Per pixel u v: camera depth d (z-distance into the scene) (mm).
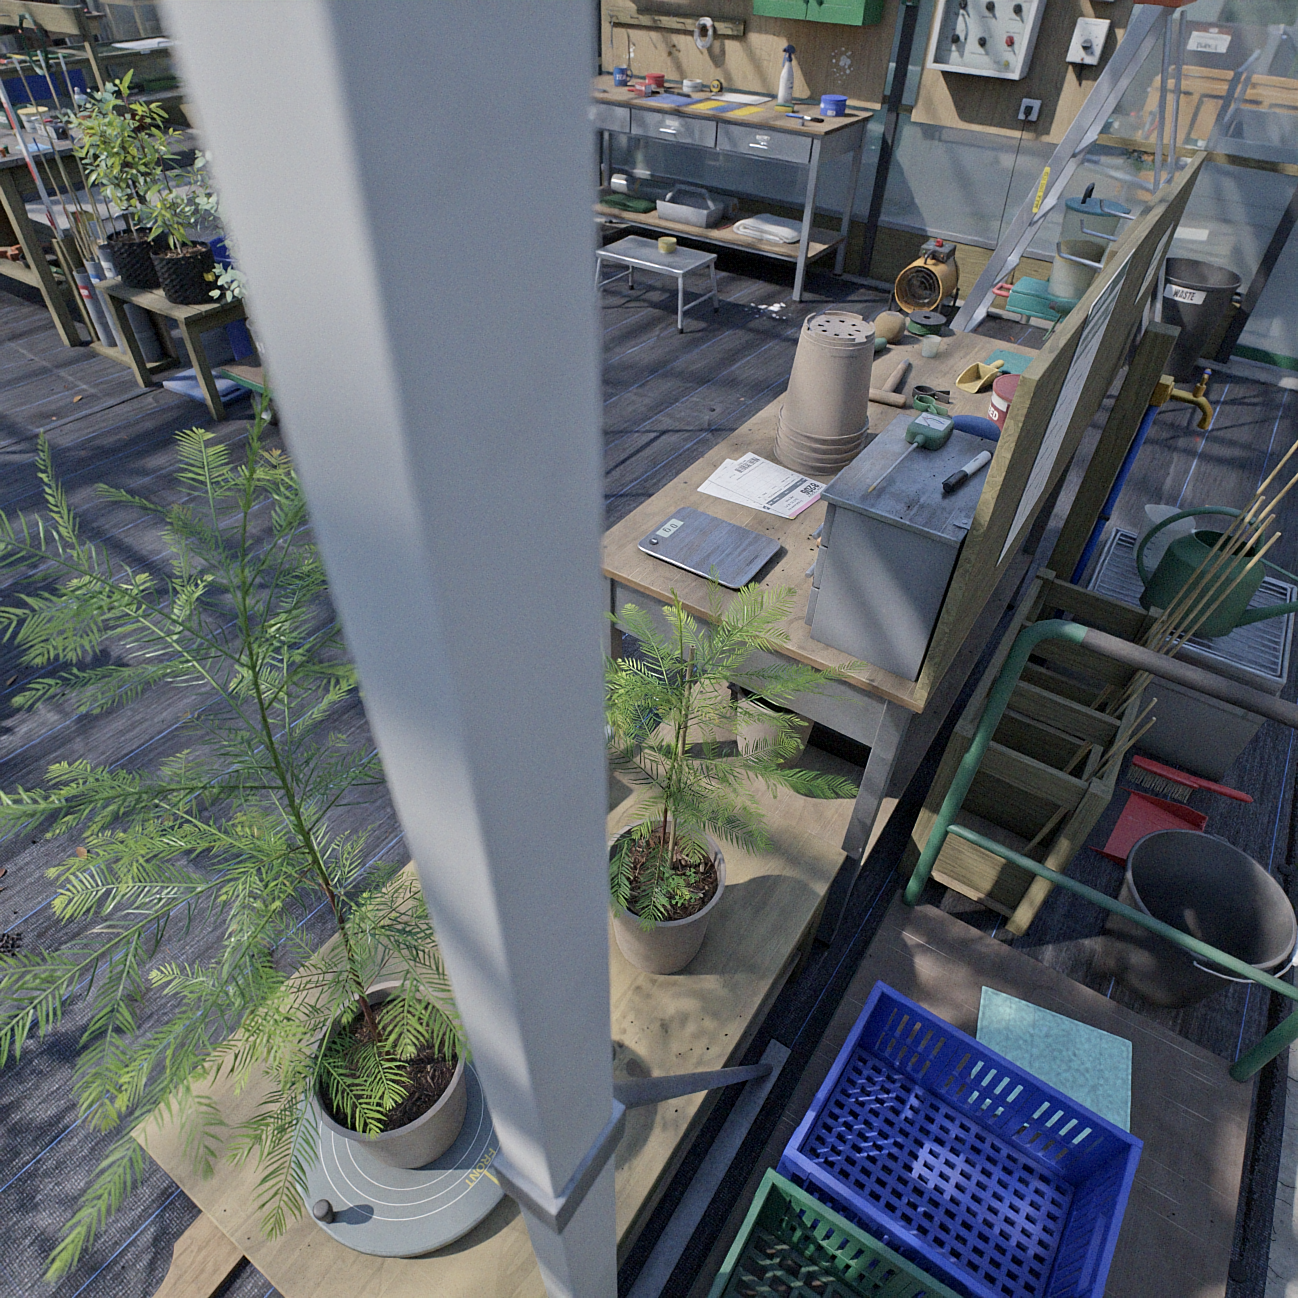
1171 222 1714
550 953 314
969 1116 1334
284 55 116
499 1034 342
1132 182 5295
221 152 135
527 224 155
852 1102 1349
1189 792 2131
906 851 1908
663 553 1500
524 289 161
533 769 243
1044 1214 1236
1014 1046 1433
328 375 153
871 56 4332
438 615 180
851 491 1197
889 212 6109
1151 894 1857
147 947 1775
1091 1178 1219
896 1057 1368
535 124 146
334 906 817
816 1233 1114
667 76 4979
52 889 1870
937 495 1196
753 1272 1189
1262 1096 1607
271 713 2286
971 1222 1227
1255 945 1671
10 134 3854
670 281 4885
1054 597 2038
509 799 238
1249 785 2189
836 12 4101
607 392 3786
